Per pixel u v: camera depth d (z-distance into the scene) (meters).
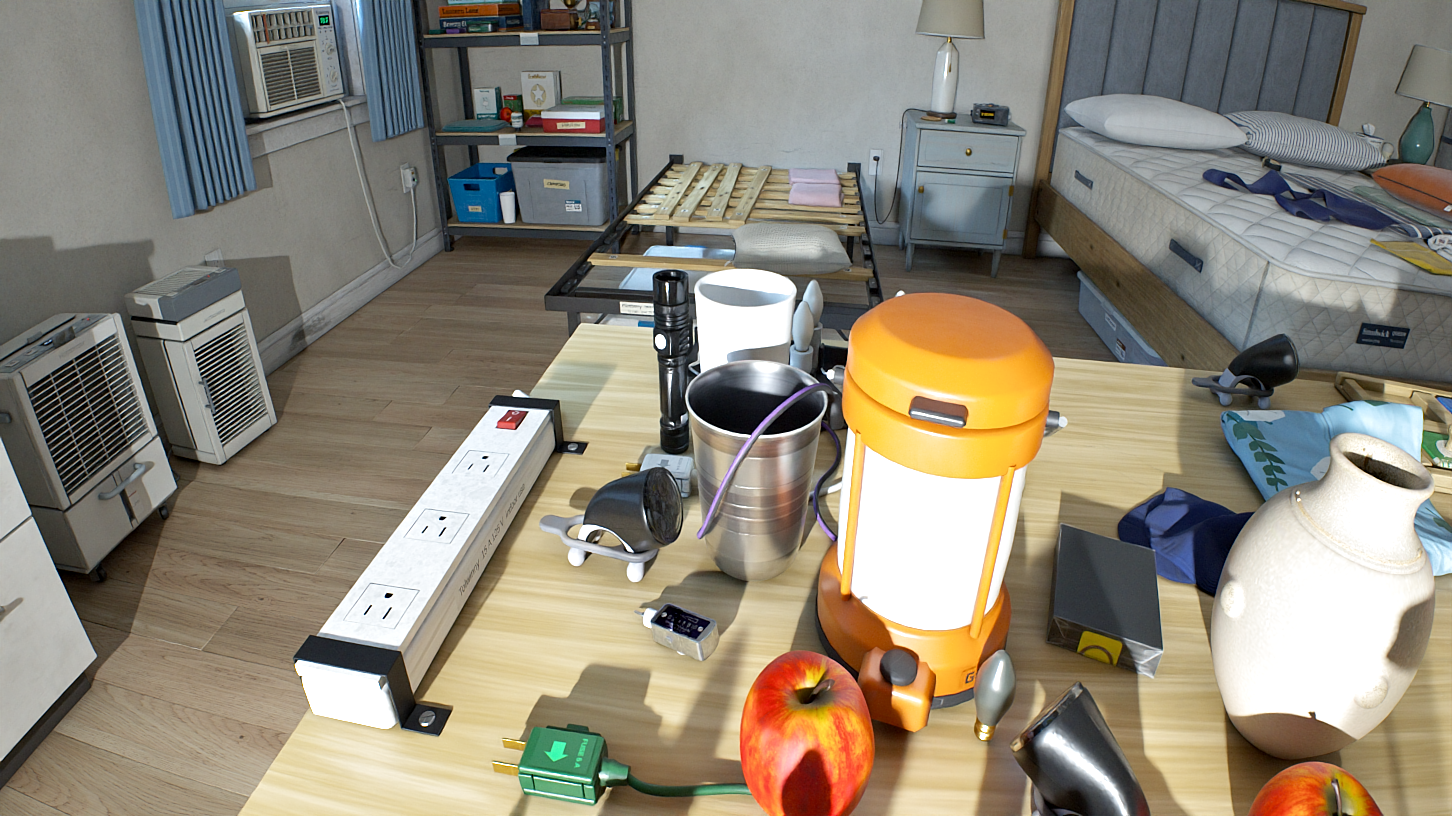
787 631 0.421
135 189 1.802
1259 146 2.789
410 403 2.251
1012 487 0.334
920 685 0.345
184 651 1.352
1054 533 0.499
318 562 1.604
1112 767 0.275
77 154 1.603
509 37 3.113
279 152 2.388
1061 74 3.242
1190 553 0.454
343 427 2.119
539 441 0.545
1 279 1.421
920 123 3.084
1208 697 0.374
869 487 0.349
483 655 0.399
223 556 1.604
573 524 0.477
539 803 0.325
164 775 1.113
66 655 1.142
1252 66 3.083
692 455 0.579
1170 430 0.623
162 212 1.906
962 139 3.093
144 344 1.782
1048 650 0.407
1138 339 2.391
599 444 0.591
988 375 0.304
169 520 1.707
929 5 3.032
